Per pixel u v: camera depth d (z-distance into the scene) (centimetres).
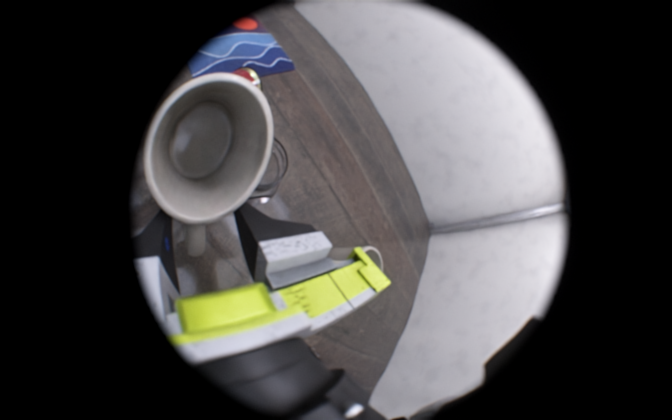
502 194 59.2
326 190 38.4
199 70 14.5
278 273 7.8
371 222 49.3
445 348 41.2
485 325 38.5
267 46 26.5
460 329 44.5
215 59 16.6
